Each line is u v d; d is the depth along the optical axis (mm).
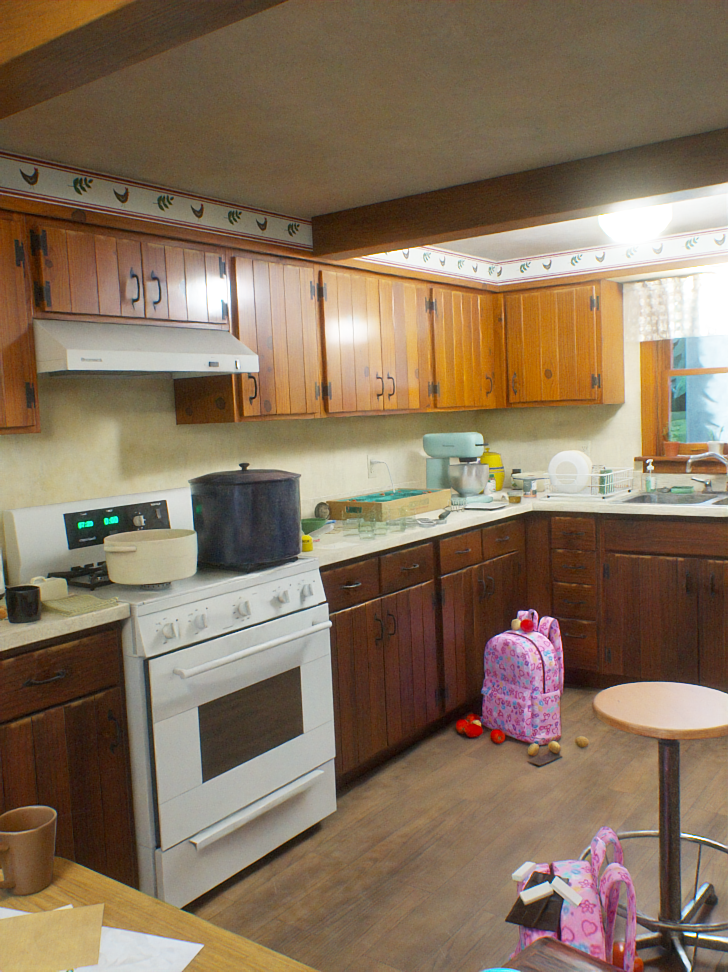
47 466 2864
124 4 1254
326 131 2334
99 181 2600
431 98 2120
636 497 4286
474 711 3945
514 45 1827
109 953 1066
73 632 2249
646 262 4120
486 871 2653
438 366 4159
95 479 3013
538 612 4349
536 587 4342
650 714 2104
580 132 2441
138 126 2228
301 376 3368
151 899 1184
